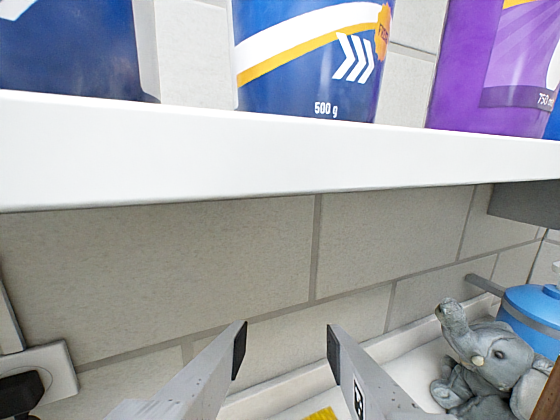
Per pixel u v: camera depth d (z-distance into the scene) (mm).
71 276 251
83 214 240
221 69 255
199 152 50
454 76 159
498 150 97
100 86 76
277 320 391
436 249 527
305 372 429
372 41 101
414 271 515
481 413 378
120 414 59
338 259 408
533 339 453
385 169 74
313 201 354
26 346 248
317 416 416
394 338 521
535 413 255
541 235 761
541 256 775
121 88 83
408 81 365
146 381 322
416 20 339
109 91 79
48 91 67
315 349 451
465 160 90
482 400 381
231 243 317
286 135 57
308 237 369
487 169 98
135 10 85
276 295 375
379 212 417
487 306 687
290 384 417
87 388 291
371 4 95
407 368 524
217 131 50
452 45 159
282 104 103
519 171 109
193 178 51
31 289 239
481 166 95
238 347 126
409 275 515
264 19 96
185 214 282
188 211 282
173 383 79
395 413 63
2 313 228
